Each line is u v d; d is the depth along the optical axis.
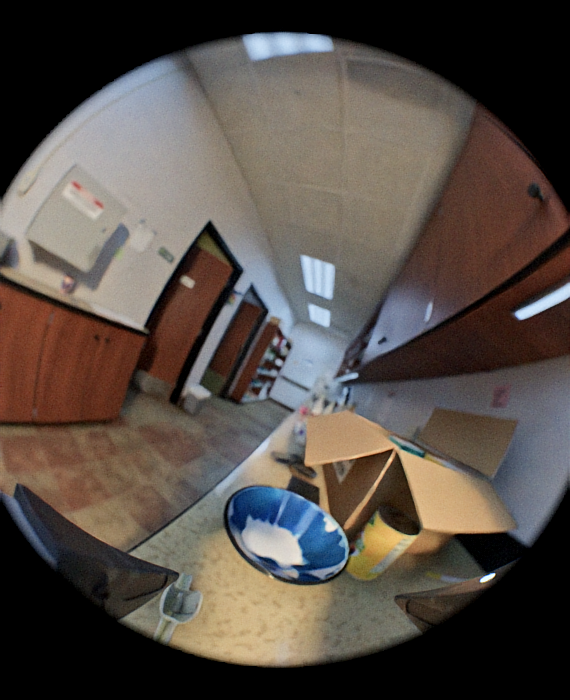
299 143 0.982
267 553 0.159
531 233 0.095
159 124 0.555
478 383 0.485
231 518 0.171
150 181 0.848
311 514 0.239
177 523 0.151
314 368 5.886
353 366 2.376
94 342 0.859
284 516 0.236
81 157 0.322
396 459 0.230
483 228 0.245
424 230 0.827
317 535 0.203
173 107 0.505
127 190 0.749
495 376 0.402
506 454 0.236
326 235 2.028
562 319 0.097
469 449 0.292
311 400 2.536
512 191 0.109
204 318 2.393
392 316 1.073
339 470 0.386
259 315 3.919
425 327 0.520
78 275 0.751
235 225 1.913
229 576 0.107
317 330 6.083
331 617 0.067
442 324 0.422
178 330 2.242
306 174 1.291
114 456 0.919
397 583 0.113
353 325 4.372
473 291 0.284
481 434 0.282
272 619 0.062
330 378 5.017
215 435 2.161
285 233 2.335
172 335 2.211
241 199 1.750
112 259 0.940
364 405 2.032
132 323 1.122
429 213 1.044
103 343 0.926
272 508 0.240
